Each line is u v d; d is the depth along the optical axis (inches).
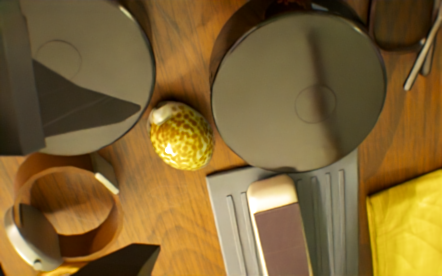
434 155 14.08
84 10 9.63
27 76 4.13
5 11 3.94
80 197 13.40
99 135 11.07
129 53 10.19
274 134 11.46
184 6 11.12
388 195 14.17
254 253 14.91
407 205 14.20
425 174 14.39
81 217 13.74
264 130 11.39
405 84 11.54
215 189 13.61
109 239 13.06
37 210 13.27
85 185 13.22
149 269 7.17
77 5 9.57
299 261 14.32
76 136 11.01
